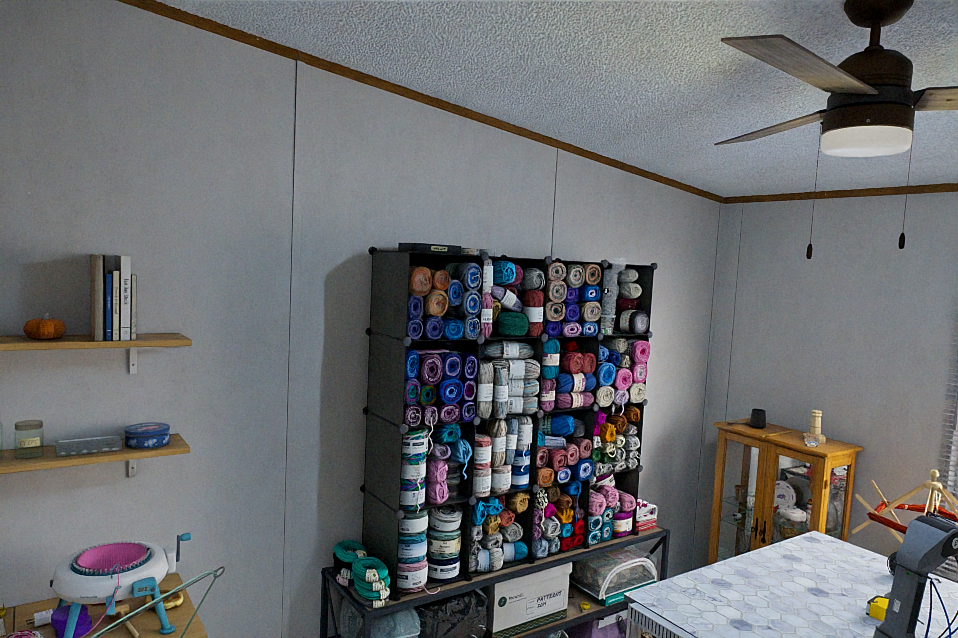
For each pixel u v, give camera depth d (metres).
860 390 3.160
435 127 2.689
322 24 2.077
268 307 2.380
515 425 2.620
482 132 2.817
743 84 2.080
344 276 2.531
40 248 1.982
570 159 3.104
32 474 2.026
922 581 1.390
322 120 2.425
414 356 2.323
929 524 1.423
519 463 2.644
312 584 2.580
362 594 2.293
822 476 2.991
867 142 1.447
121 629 1.919
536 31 1.914
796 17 1.616
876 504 3.104
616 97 2.362
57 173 1.988
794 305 3.427
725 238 3.761
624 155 3.147
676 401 3.706
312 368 2.495
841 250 3.229
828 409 3.286
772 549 2.319
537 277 2.599
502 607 2.621
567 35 1.909
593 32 1.861
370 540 2.531
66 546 2.096
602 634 3.013
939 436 2.889
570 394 2.759
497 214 2.901
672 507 3.777
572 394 2.754
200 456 2.298
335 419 2.567
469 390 2.465
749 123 2.446
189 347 2.244
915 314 2.963
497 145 2.866
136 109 2.088
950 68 1.773
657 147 2.941
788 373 3.456
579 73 2.180
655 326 3.548
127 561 2.017
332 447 2.571
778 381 3.502
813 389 3.348
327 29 2.115
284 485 2.478
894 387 3.036
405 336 2.290
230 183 2.267
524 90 2.428
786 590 2.018
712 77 2.067
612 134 2.826
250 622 2.455
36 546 2.050
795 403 3.426
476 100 2.629
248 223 2.313
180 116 2.160
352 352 2.580
